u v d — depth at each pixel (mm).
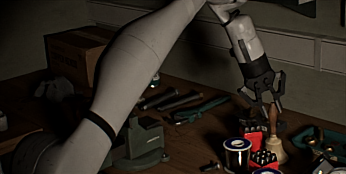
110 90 766
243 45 1255
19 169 716
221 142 1499
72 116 1747
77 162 711
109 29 2380
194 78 2030
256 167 1234
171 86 1990
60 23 2322
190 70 2036
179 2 867
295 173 1307
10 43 2170
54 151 702
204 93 1897
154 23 835
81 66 2006
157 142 1428
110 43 824
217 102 1763
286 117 1649
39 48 2269
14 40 2181
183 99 1789
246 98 1319
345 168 1227
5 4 2128
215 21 1821
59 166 693
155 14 846
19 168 717
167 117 1697
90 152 729
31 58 2249
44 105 1860
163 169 1361
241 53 1266
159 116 1709
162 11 851
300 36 1573
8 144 1590
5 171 1859
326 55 1518
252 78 1307
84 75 2003
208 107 1731
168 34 848
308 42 1553
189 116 1640
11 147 1598
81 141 719
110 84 770
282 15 1650
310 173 1137
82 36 2166
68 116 1748
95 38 2120
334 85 1569
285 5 1436
